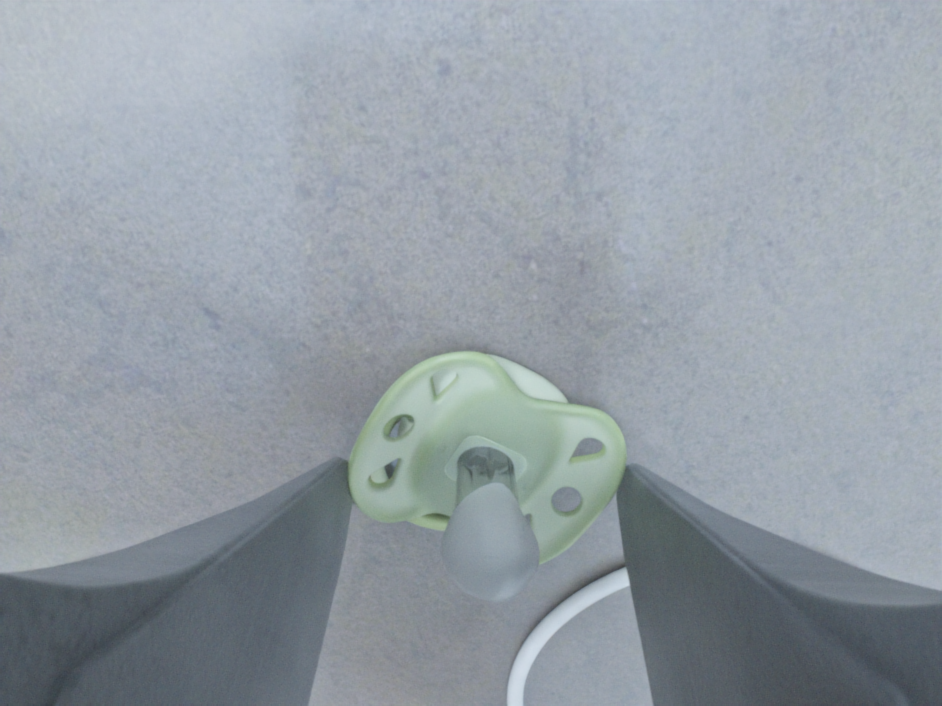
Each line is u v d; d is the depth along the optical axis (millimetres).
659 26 116
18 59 117
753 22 116
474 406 132
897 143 126
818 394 154
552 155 127
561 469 142
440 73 120
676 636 104
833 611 61
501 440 136
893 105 123
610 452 136
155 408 154
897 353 149
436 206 132
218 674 79
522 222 133
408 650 195
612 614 189
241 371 149
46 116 122
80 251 135
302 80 120
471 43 117
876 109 123
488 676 201
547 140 126
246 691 88
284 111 122
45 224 132
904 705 51
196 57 118
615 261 137
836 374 151
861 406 155
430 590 183
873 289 141
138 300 140
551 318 144
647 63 119
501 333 145
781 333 146
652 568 116
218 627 78
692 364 149
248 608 87
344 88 121
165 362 148
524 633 192
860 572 75
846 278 140
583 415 132
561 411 133
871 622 55
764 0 114
